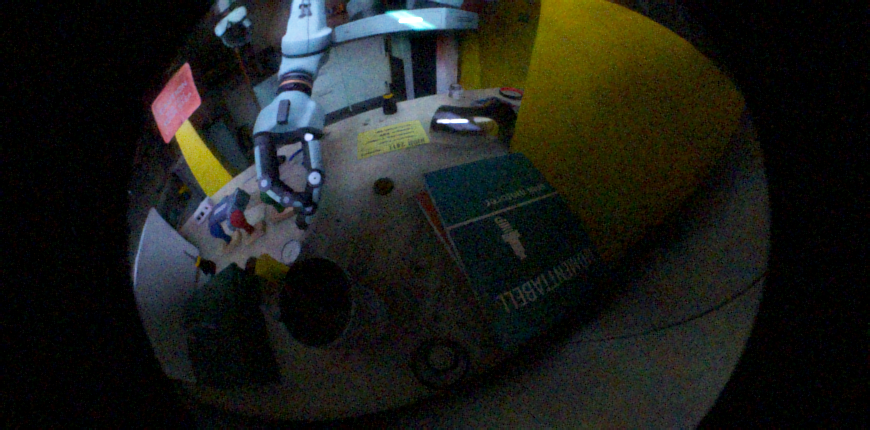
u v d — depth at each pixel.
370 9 0.409
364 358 0.179
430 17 0.375
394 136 0.389
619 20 0.064
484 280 0.194
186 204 0.620
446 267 0.244
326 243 0.255
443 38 0.630
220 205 0.273
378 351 0.186
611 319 0.132
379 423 0.137
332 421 0.151
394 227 0.273
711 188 0.086
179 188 0.622
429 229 0.272
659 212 0.131
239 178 0.345
